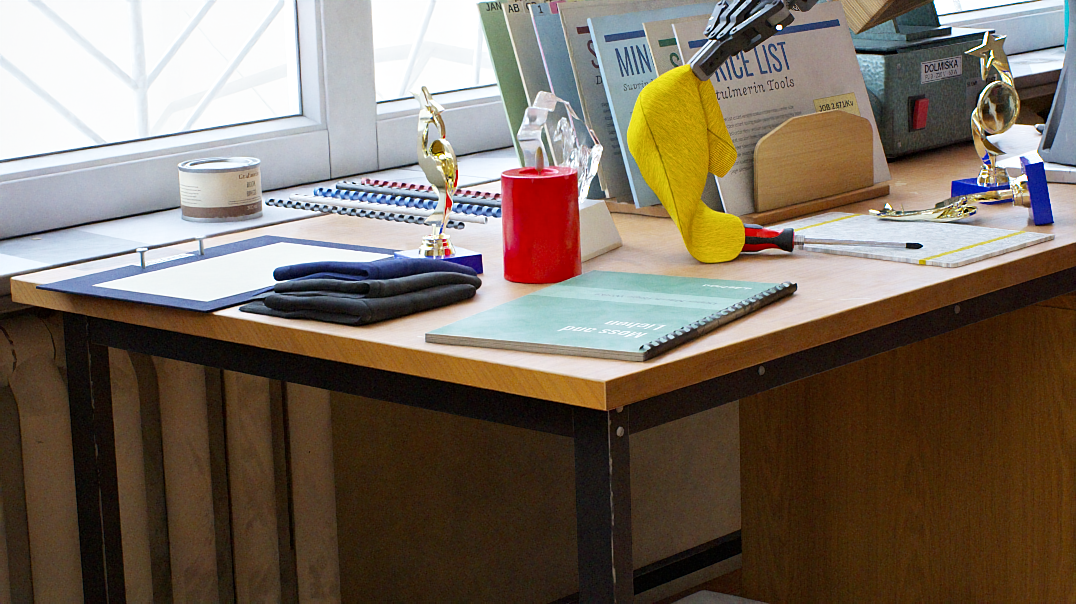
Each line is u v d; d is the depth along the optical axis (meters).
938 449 2.778
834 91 2.717
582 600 2.016
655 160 2.363
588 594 2.010
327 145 2.979
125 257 2.512
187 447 2.726
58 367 2.684
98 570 2.473
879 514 2.850
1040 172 2.496
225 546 2.899
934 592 2.816
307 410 2.857
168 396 2.708
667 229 2.562
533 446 3.379
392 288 2.170
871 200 2.698
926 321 2.304
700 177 2.371
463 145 3.154
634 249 2.455
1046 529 2.698
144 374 2.778
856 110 2.738
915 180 2.825
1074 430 2.652
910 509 2.819
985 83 3.073
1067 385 2.649
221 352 2.284
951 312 2.334
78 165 2.713
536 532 3.403
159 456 2.813
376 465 3.157
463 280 2.242
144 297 2.284
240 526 2.810
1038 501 2.699
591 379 1.915
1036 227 2.498
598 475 1.979
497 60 2.737
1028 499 2.707
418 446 3.211
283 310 2.196
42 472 2.586
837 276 2.282
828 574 2.917
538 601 3.423
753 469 2.968
